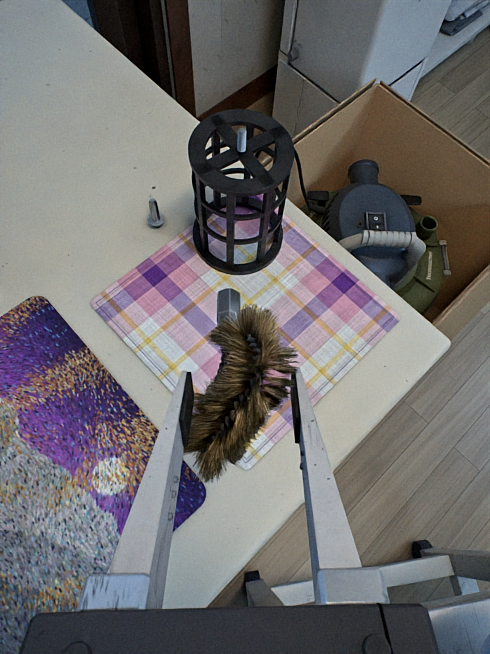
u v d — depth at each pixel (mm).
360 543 1060
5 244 582
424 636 117
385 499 1097
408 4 1004
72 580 452
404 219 955
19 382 518
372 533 1069
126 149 646
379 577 143
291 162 466
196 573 463
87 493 480
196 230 593
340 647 116
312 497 171
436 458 1139
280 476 500
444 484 1118
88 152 640
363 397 537
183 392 221
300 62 1195
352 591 139
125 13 1068
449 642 437
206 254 581
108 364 534
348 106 943
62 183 619
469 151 922
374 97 994
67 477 485
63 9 735
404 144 1014
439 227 1092
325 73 1158
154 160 642
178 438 205
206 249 576
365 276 595
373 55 1048
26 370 523
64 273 572
